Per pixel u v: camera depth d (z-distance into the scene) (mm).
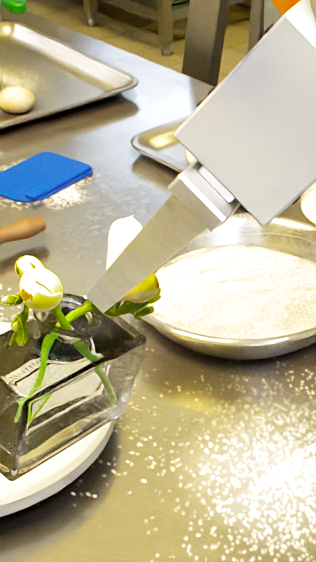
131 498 808
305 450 856
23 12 1602
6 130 1370
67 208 1195
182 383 928
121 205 1203
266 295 1019
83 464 799
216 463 842
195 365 951
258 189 502
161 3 3829
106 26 4214
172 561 755
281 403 907
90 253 1113
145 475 829
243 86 476
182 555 760
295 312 997
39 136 1356
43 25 1714
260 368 948
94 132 1368
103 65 1510
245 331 972
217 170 504
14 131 1368
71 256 1107
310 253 1081
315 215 1178
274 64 465
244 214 1103
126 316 1015
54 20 4267
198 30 1564
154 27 4212
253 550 765
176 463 841
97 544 768
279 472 833
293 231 1091
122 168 1282
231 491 816
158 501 805
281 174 493
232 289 1027
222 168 502
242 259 1074
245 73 472
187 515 793
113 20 4276
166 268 1057
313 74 462
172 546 767
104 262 1098
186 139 501
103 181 1252
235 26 4233
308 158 484
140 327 1000
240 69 472
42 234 1145
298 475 832
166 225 528
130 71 1550
